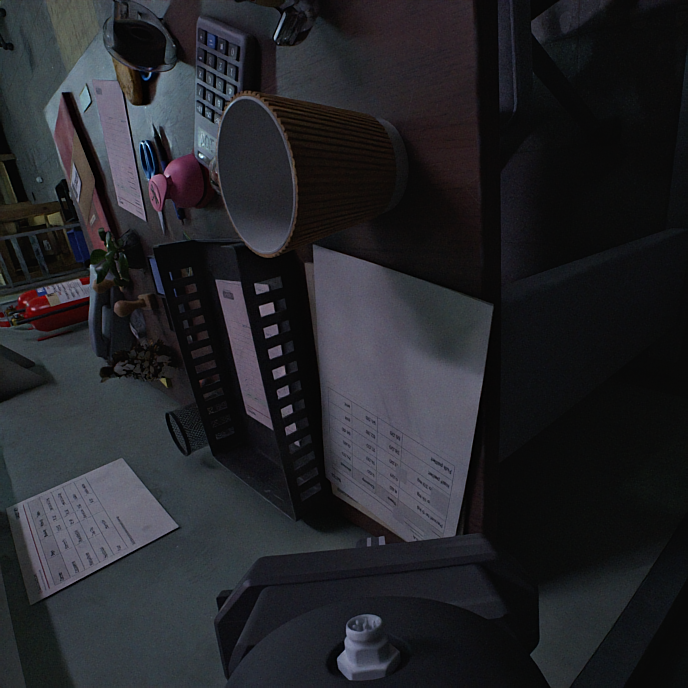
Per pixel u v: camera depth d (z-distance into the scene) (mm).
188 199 556
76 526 679
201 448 788
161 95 560
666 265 723
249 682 89
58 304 1781
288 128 253
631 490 639
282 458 558
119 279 835
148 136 635
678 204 777
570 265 546
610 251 615
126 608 532
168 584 564
